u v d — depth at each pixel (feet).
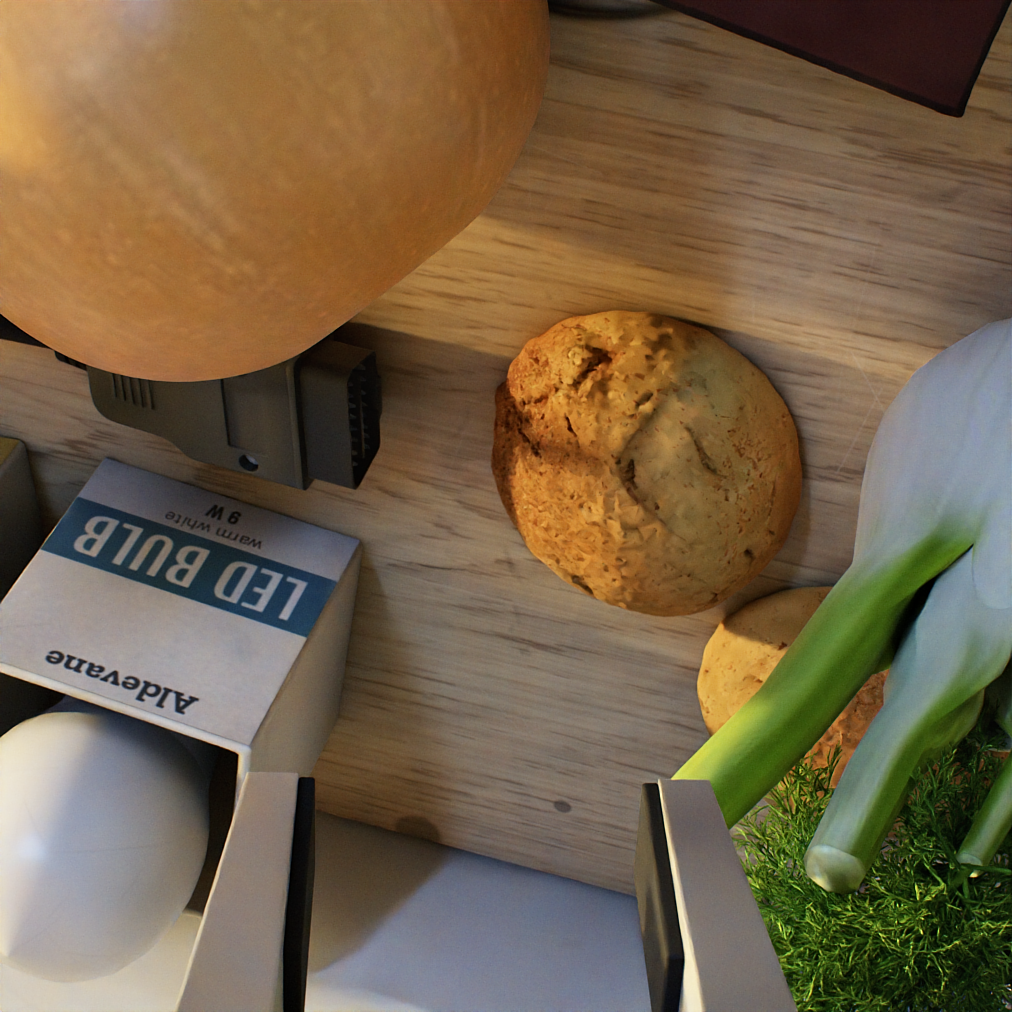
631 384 1.463
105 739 1.559
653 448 1.467
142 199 1.056
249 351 1.154
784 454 1.496
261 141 1.046
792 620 1.589
